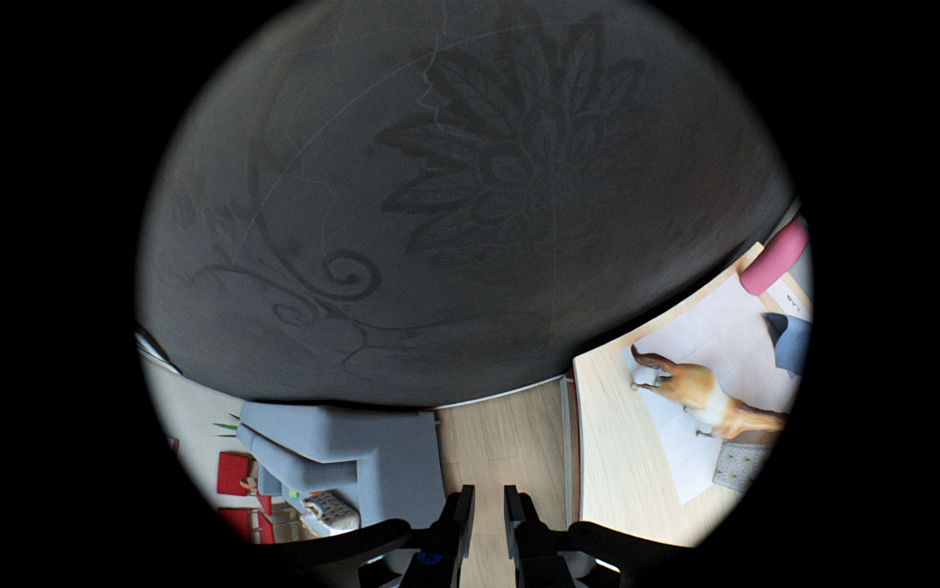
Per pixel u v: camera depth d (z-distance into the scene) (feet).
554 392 2.636
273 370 0.621
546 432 2.302
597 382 0.764
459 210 0.239
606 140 0.173
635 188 0.237
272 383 0.845
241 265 0.192
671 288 0.739
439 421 2.933
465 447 2.573
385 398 1.439
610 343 0.842
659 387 0.450
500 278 0.373
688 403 0.311
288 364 0.568
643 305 0.803
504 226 0.274
